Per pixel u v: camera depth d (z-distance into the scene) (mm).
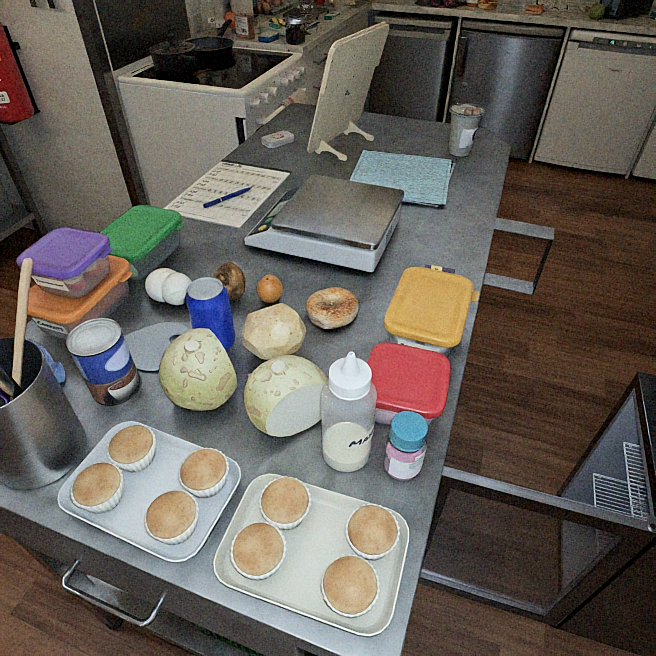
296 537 589
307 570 561
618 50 2785
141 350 813
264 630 547
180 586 551
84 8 1776
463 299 812
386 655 502
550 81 3153
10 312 2236
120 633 1291
